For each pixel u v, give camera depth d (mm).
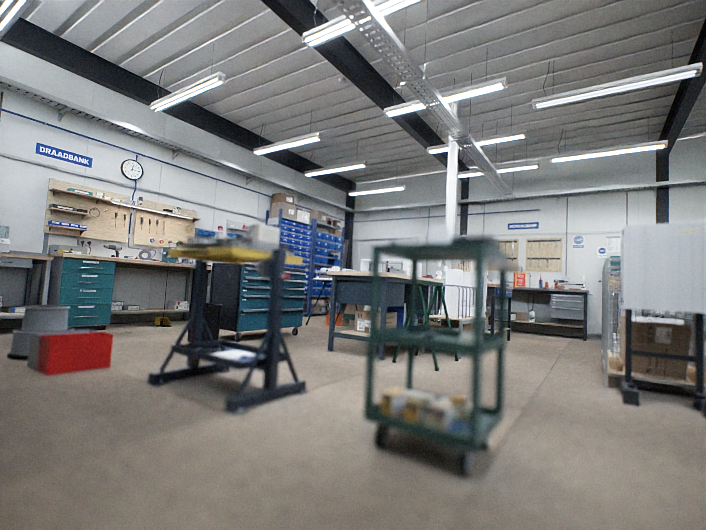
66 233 4673
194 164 6207
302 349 3904
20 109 4329
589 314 6855
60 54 4566
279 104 5898
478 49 4314
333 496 1192
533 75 4809
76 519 1012
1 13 3376
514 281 7178
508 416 2088
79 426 1628
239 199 6996
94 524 996
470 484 1316
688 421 2178
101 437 1530
